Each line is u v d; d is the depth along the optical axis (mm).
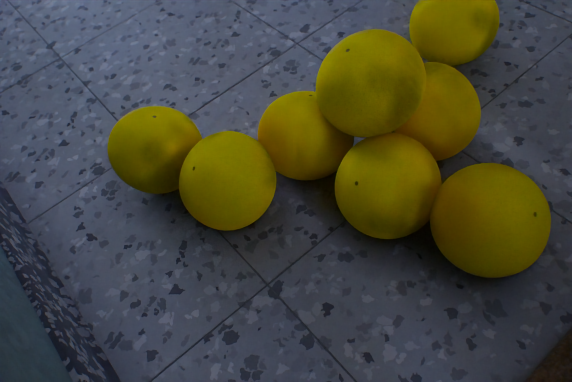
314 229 602
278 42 813
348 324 529
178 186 627
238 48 819
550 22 746
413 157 508
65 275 617
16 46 917
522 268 484
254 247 600
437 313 522
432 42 664
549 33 733
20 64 883
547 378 458
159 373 530
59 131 769
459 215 474
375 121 504
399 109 499
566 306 507
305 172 584
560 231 554
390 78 485
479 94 685
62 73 852
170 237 626
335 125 536
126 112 771
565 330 494
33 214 681
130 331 562
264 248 597
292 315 544
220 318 554
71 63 863
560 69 690
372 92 487
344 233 593
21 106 817
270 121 580
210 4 902
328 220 606
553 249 543
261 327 541
